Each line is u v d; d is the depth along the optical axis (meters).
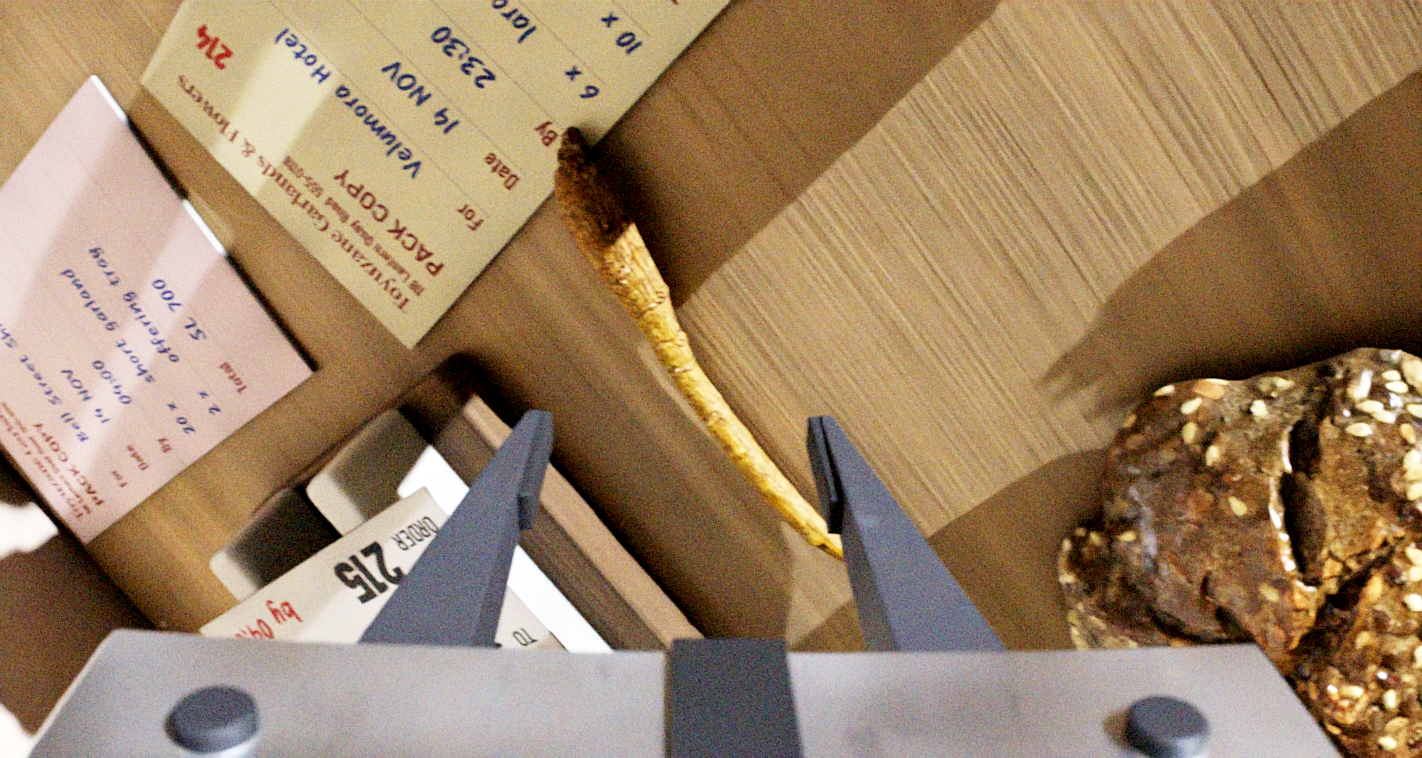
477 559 0.148
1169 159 0.207
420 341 0.275
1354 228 0.203
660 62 0.224
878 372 0.245
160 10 0.252
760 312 0.246
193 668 0.084
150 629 0.367
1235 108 0.199
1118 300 0.223
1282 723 0.082
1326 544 0.196
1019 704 0.085
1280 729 0.082
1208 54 0.196
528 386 0.272
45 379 0.320
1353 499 0.196
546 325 0.263
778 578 0.279
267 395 0.295
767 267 0.241
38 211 0.289
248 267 0.280
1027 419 0.241
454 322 0.270
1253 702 0.085
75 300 0.301
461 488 0.272
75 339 0.308
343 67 0.244
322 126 0.252
